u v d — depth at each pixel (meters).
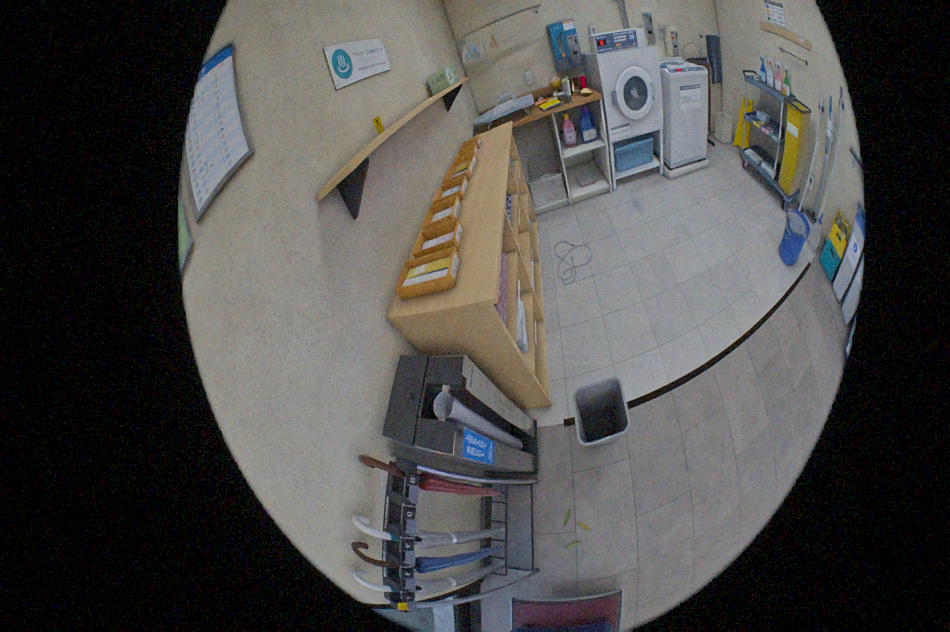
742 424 0.457
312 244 0.401
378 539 0.183
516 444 0.797
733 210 1.363
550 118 2.156
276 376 0.188
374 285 0.616
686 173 1.921
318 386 0.302
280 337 0.237
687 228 1.500
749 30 0.962
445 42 1.654
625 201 2.003
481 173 1.136
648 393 0.900
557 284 1.654
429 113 1.223
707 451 0.508
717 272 1.133
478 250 0.707
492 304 0.596
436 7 1.523
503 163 1.125
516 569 0.382
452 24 1.809
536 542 0.521
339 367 0.391
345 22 0.515
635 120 1.786
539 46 1.961
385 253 0.704
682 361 0.917
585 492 0.668
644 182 2.088
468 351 0.717
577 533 0.513
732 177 1.598
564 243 1.922
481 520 0.625
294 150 0.353
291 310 0.292
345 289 0.492
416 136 1.046
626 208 1.935
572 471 0.771
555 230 2.077
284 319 0.264
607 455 0.769
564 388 1.114
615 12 1.715
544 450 0.896
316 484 0.142
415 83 1.088
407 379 0.546
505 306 0.847
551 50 1.980
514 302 0.868
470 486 0.546
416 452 0.530
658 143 2.088
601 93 1.739
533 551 0.466
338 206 0.517
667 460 0.607
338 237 0.502
